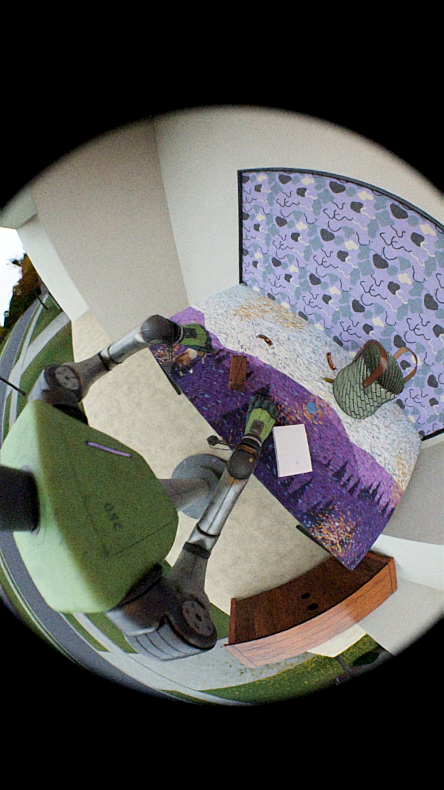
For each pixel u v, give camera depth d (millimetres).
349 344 774
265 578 922
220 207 651
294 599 606
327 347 833
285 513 1164
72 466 131
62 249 544
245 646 281
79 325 2400
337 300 659
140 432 1482
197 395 736
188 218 882
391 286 378
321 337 864
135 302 1566
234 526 1143
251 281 1024
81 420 236
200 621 94
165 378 1710
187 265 1467
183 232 1071
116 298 1361
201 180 471
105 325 1490
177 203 766
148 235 1026
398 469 539
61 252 558
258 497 1233
